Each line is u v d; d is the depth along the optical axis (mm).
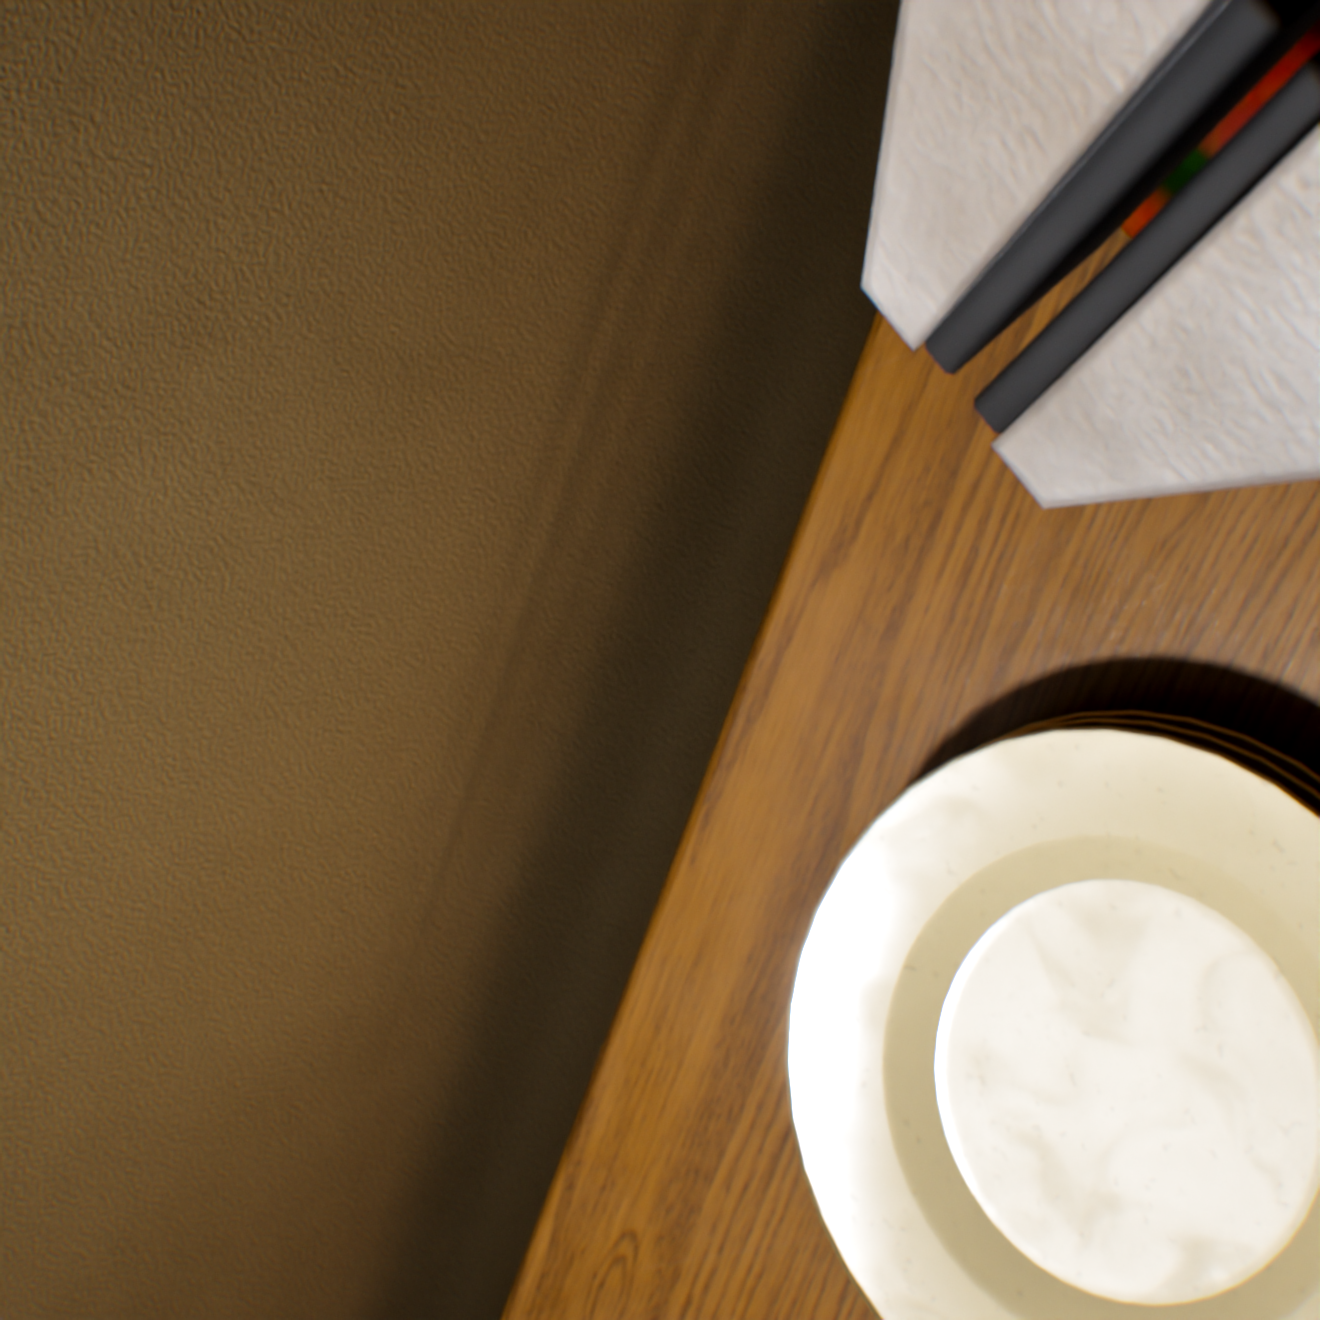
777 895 658
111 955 543
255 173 456
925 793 591
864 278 103
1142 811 563
